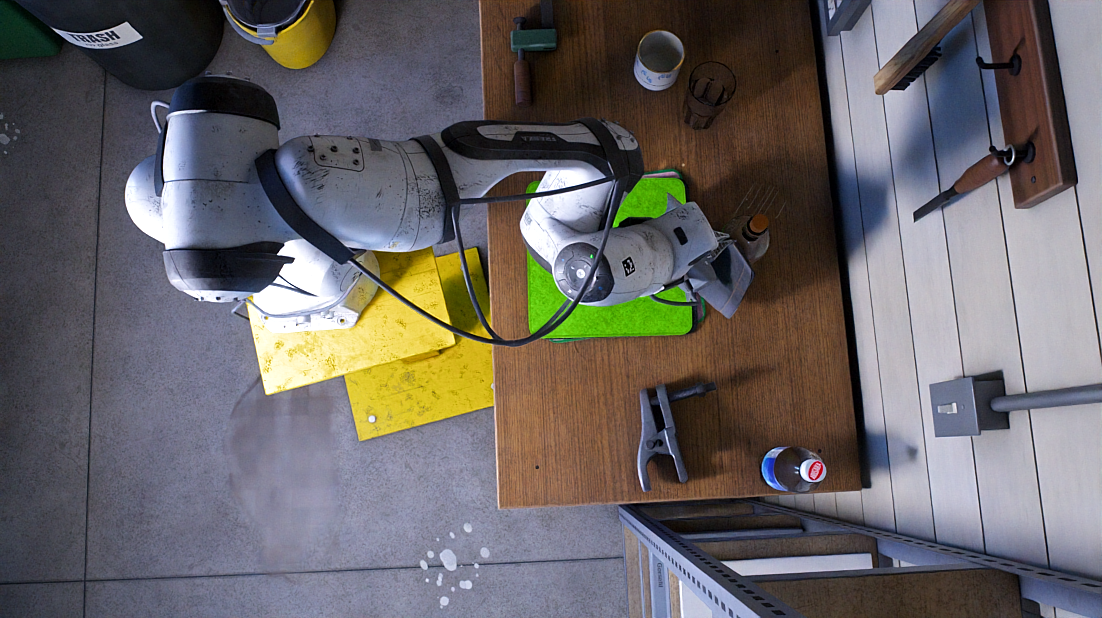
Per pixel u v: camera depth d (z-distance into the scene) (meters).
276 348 1.450
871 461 1.418
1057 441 0.887
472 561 2.268
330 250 0.796
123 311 2.385
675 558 1.232
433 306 1.461
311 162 0.750
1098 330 0.815
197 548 2.276
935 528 1.187
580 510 2.288
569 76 1.538
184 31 2.306
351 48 2.514
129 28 2.130
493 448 2.317
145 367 2.358
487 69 1.541
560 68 1.541
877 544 1.354
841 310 1.464
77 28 2.080
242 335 2.372
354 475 2.307
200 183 0.764
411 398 2.328
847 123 1.453
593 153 0.912
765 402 1.439
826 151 1.567
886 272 1.319
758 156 1.511
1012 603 0.931
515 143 0.859
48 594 2.257
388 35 2.520
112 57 2.255
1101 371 0.810
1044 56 0.854
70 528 2.286
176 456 2.317
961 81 1.053
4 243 2.420
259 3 2.351
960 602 0.931
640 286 0.955
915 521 1.253
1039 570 0.881
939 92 1.113
